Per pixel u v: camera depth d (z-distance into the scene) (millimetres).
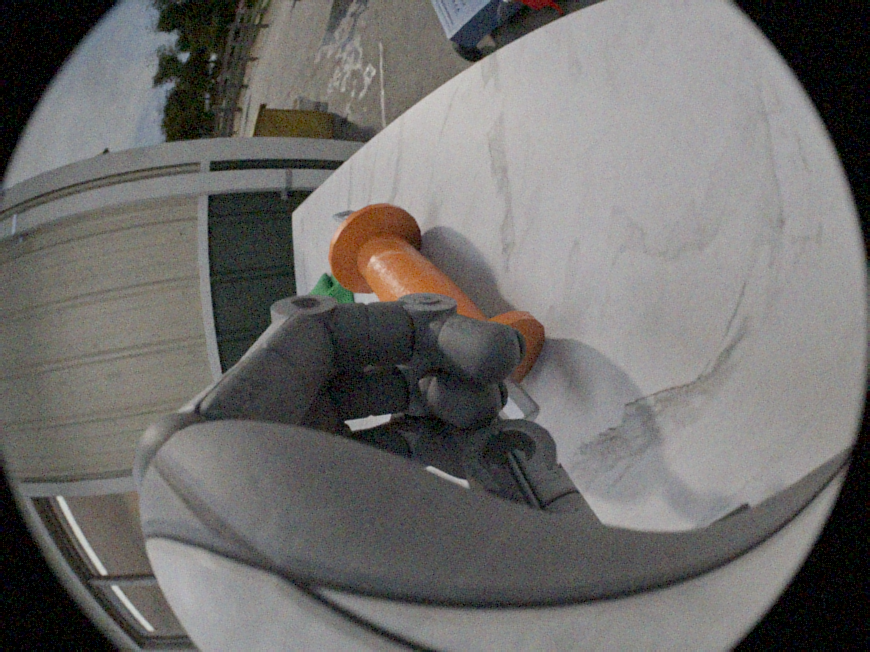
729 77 61
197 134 42740
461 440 85
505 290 194
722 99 70
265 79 5602
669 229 110
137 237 915
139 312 947
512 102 161
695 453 106
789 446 65
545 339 174
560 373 169
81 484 713
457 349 71
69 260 724
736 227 84
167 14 12931
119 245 869
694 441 107
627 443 137
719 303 96
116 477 852
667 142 99
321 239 449
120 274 884
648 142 107
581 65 120
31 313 595
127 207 868
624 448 138
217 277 1115
